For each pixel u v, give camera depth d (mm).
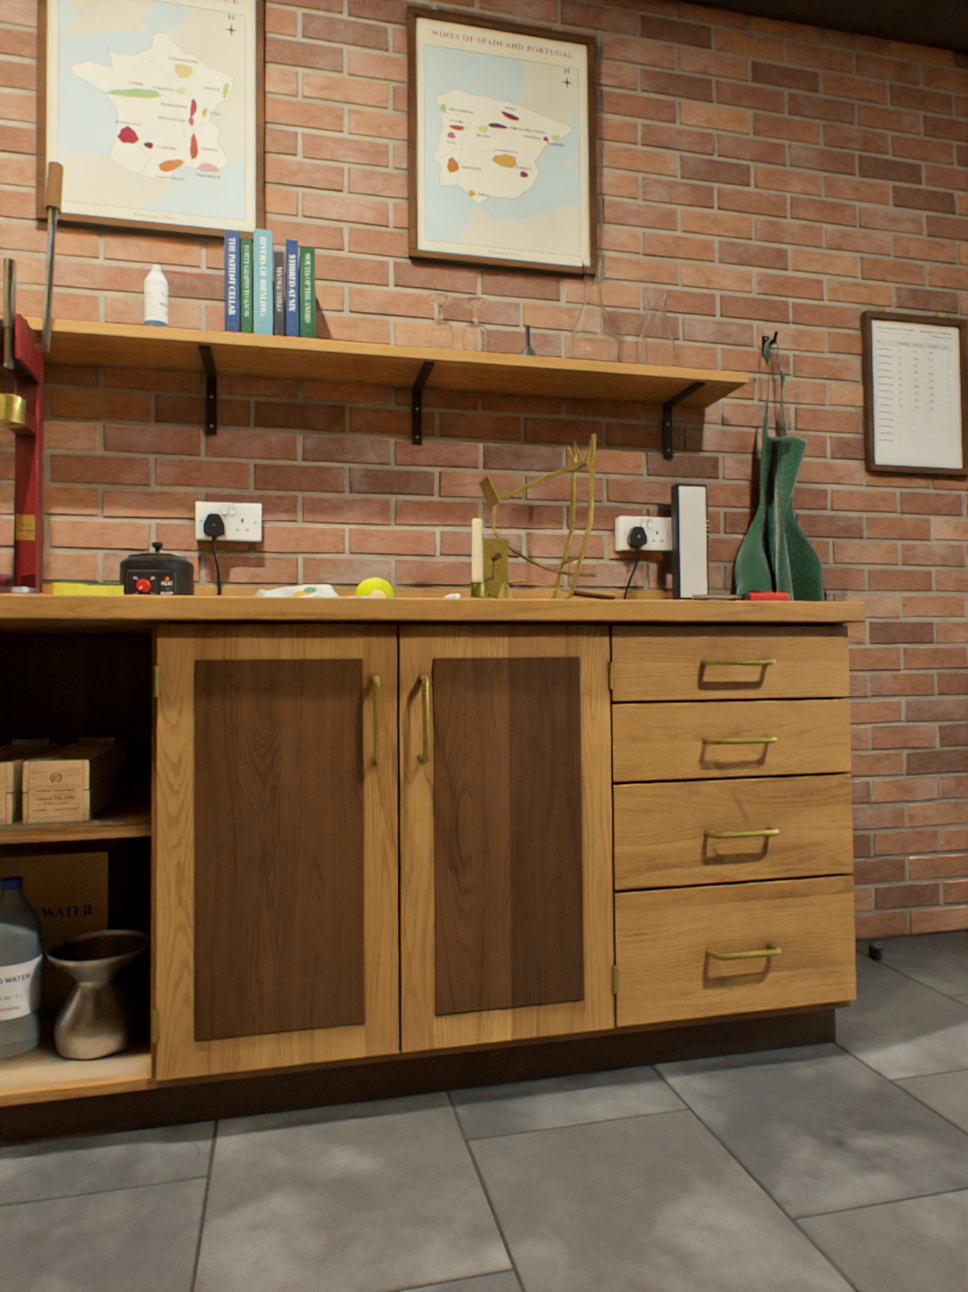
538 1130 1412
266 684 1419
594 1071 1604
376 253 2091
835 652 1674
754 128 2346
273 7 2055
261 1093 1465
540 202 2181
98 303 1942
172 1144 1376
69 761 1453
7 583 1577
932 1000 1929
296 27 2065
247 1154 1347
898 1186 1250
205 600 1378
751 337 2322
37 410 1662
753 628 1634
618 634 1569
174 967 1374
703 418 2282
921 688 2412
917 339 2433
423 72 2121
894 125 2451
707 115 2313
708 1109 1469
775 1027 1694
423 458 2101
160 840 1376
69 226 1933
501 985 1495
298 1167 1311
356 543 2057
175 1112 1432
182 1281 1070
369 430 2073
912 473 2416
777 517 2199
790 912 1633
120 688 1912
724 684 1616
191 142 1986
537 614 1507
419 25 2122
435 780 1479
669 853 1579
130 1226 1176
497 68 2166
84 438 1923
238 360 1896
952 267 2487
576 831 1536
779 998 1622
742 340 2315
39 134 1900
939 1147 1349
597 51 2248
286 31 2057
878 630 2387
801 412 2351
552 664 1535
